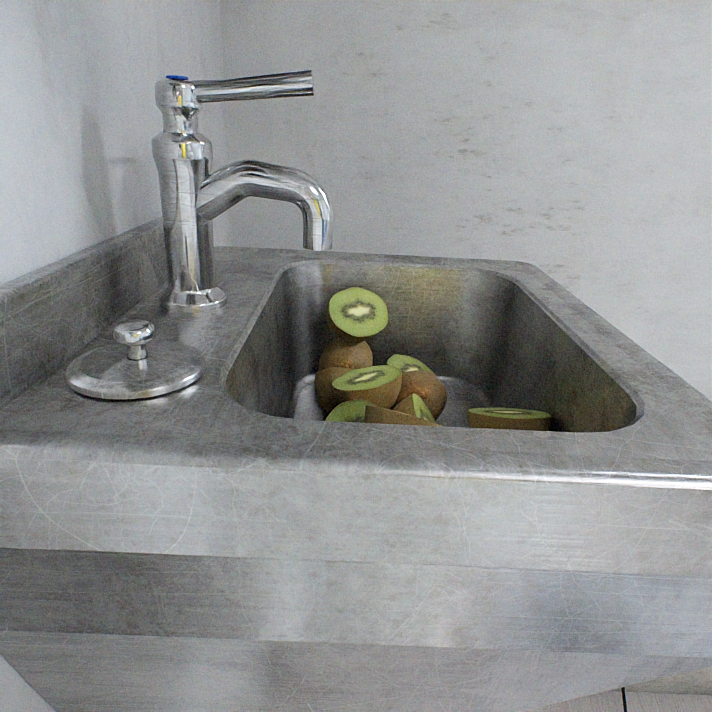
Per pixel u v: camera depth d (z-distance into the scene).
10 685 0.277
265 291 0.426
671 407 0.272
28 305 0.250
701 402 0.275
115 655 0.262
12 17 0.253
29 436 0.215
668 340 0.775
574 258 0.728
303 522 0.218
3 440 0.211
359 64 0.637
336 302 0.491
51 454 0.207
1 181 0.251
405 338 0.564
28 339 0.251
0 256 0.252
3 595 0.237
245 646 0.252
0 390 0.233
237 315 0.368
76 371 0.261
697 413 0.267
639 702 1.033
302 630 0.245
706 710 1.025
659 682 1.041
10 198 0.258
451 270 0.542
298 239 0.719
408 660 0.260
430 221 0.709
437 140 0.670
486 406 0.524
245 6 0.615
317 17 0.619
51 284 0.268
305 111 0.658
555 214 0.705
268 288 0.435
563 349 0.380
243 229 0.714
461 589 0.235
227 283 0.441
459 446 0.227
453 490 0.211
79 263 0.295
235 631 0.245
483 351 0.548
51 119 0.289
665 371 0.311
